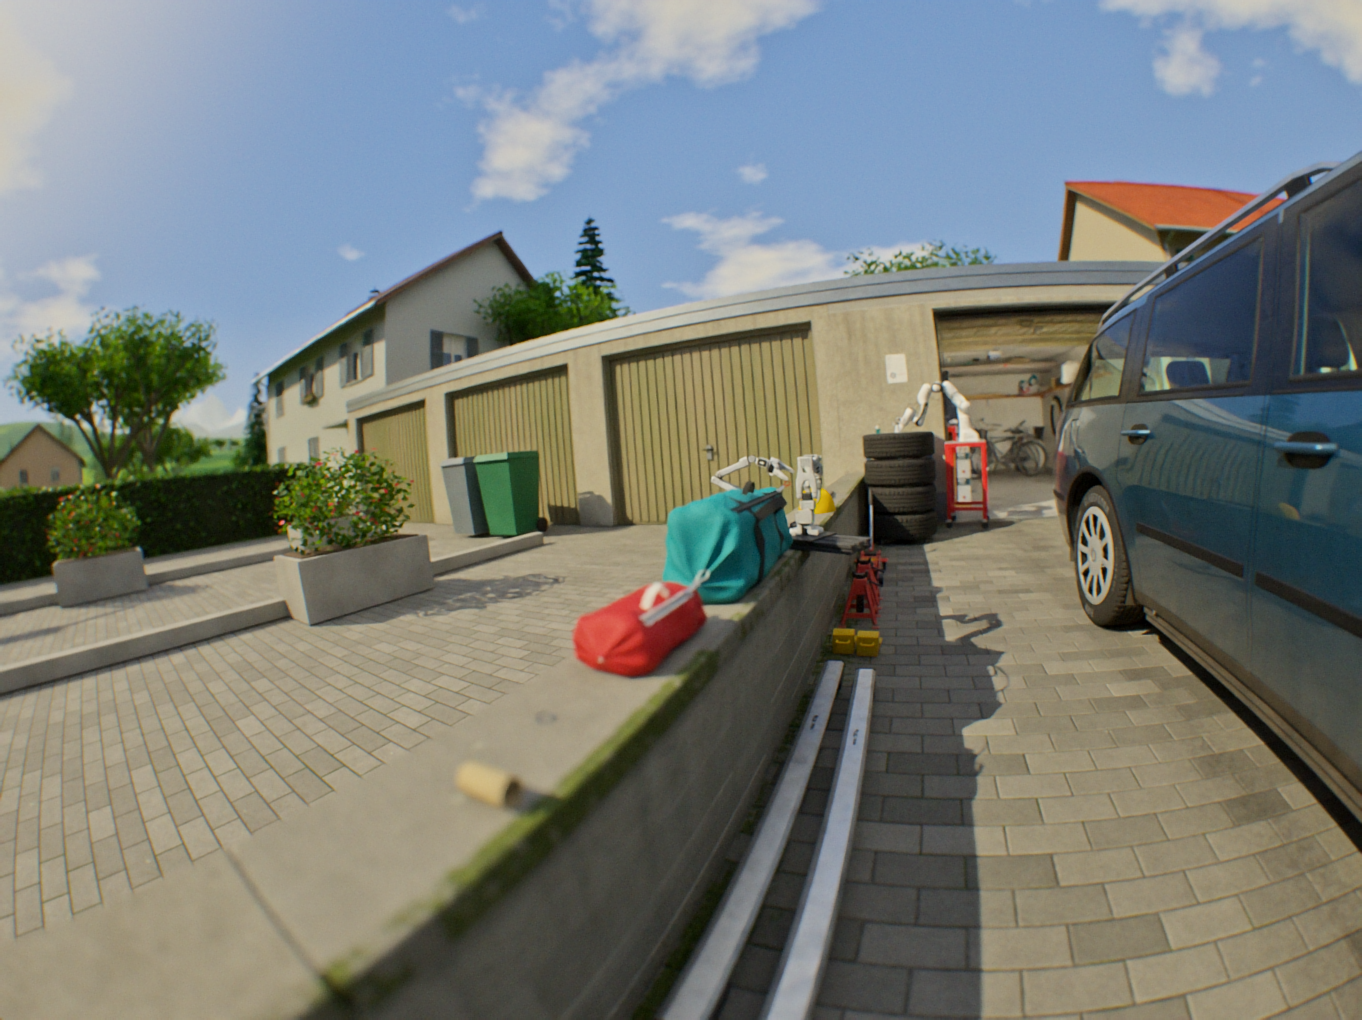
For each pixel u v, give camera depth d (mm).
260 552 4727
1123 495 1380
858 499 4008
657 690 651
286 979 150
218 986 116
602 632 701
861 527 4248
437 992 245
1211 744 732
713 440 5806
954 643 1830
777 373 5411
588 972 430
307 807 342
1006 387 9043
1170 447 1049
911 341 4657
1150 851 544
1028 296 4073
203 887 194
